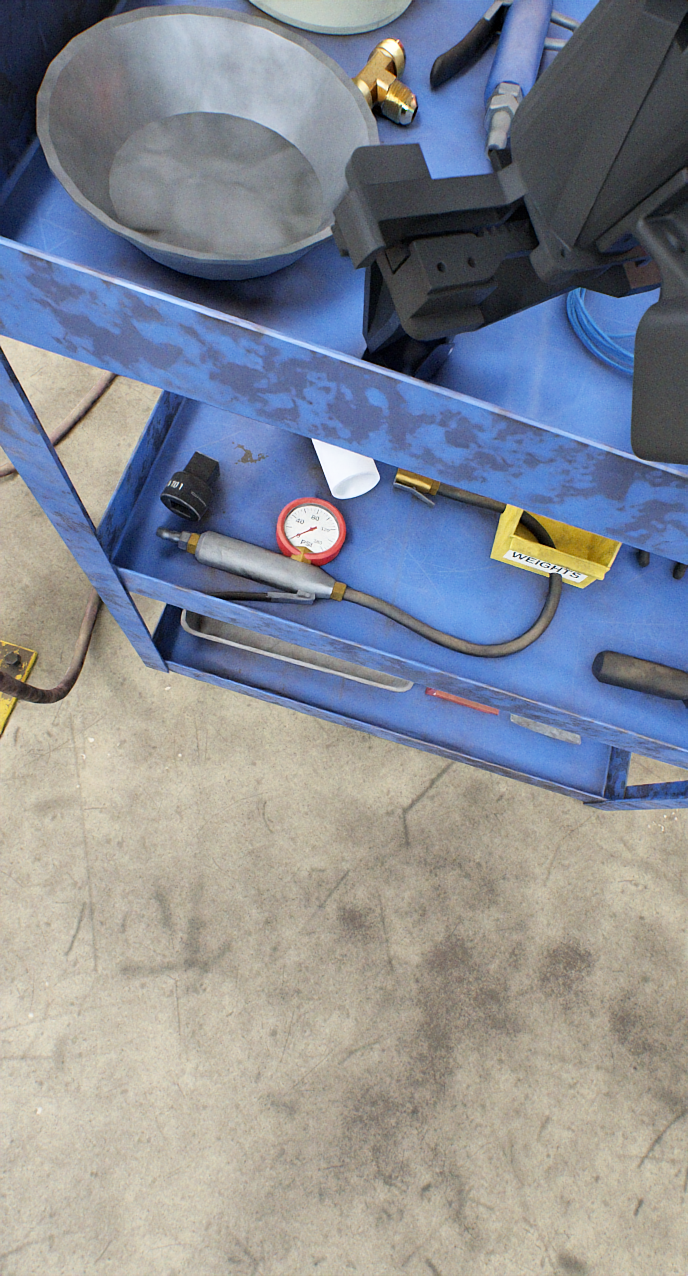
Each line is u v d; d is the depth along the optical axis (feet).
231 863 3.309
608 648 2.193
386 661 1.945
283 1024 3.132
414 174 0.683
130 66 0.996
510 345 1.074
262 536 2.142
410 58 1.236
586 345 1.088
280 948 3.226
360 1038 3.159
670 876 3.587
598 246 0.646
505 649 2.097
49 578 3.604
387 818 3.475
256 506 2.170
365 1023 3.180
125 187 1.001
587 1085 3.233
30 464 1.326
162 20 0.986
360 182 0.654
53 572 3.616
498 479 0.940
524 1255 3.001
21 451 1.281
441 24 1.274
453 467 0.945
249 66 1.034
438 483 2.222
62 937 3.114
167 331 0.846
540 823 3.576
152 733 3.440
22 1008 3.011
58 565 3.631
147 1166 2.906
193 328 0.826
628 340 1.111
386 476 2.269
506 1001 3.293
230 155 1.048
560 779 3.208
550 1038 3.271
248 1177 2.943
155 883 3.235
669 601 2.277
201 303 1.016
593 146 0.567
